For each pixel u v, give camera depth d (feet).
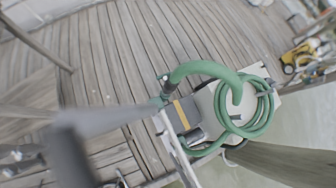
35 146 1.622
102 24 3.657
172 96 3.480
